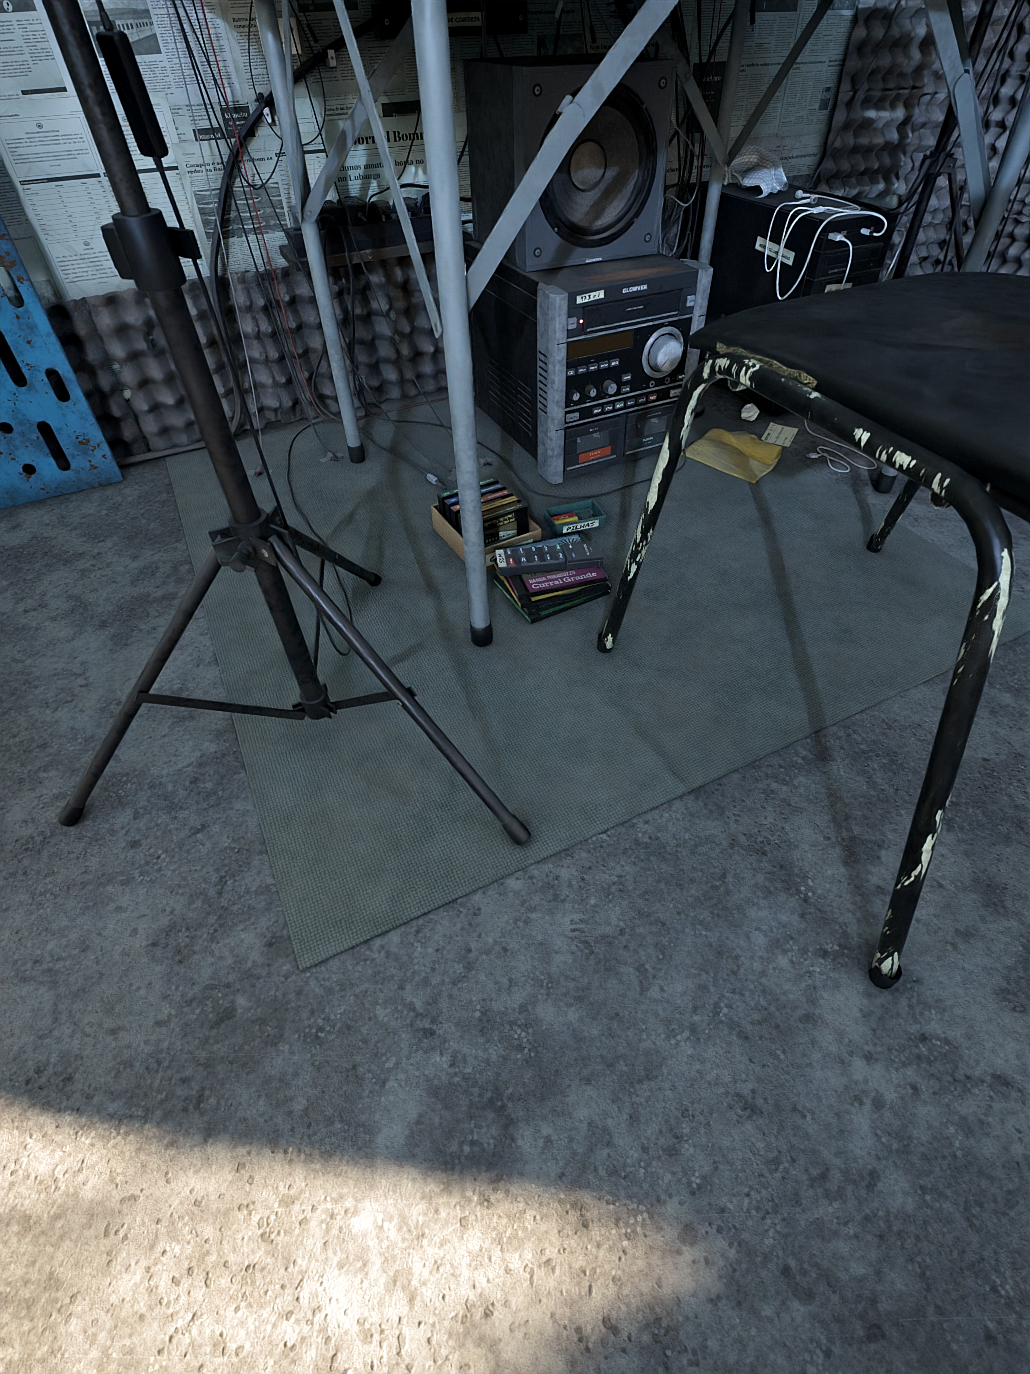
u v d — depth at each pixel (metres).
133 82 0.412
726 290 1.463
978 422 0.456
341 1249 0.502
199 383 0.532
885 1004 0.618
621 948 0.660
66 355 1.179
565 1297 0.482
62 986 0.641
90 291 1.205
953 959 0.646
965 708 0.474
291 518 1.207
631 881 0.709
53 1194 0.527
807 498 1.227
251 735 0.853
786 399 0.533
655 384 1.227
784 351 0.568
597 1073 0.583
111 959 0.659
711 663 0.931
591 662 0.936
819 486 1.256
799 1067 0.584
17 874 0.725
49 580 1.097
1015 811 0.761
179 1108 0.569
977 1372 0.449
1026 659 0.932
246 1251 0.502
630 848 0.737
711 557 1.104
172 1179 0.534
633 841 0.743
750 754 0.819
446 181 0.569
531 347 1.182
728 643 0.958
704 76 1.341
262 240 1.273
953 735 0.486
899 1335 0.464
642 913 0.684
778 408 1.446
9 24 0.963
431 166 0.563
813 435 1.409
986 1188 0.521
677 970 0.644
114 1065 0.593
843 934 0.665
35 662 0.960
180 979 0.645
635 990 0.632
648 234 1.151
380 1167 0.538
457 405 0.709
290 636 0.729
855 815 0.761
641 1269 0.492
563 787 0.790
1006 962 0.643
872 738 0.838
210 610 1.029
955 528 1.160
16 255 1.058
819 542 1.129
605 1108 0.565
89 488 1.301
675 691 0.895
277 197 1.240
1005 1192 0.519
